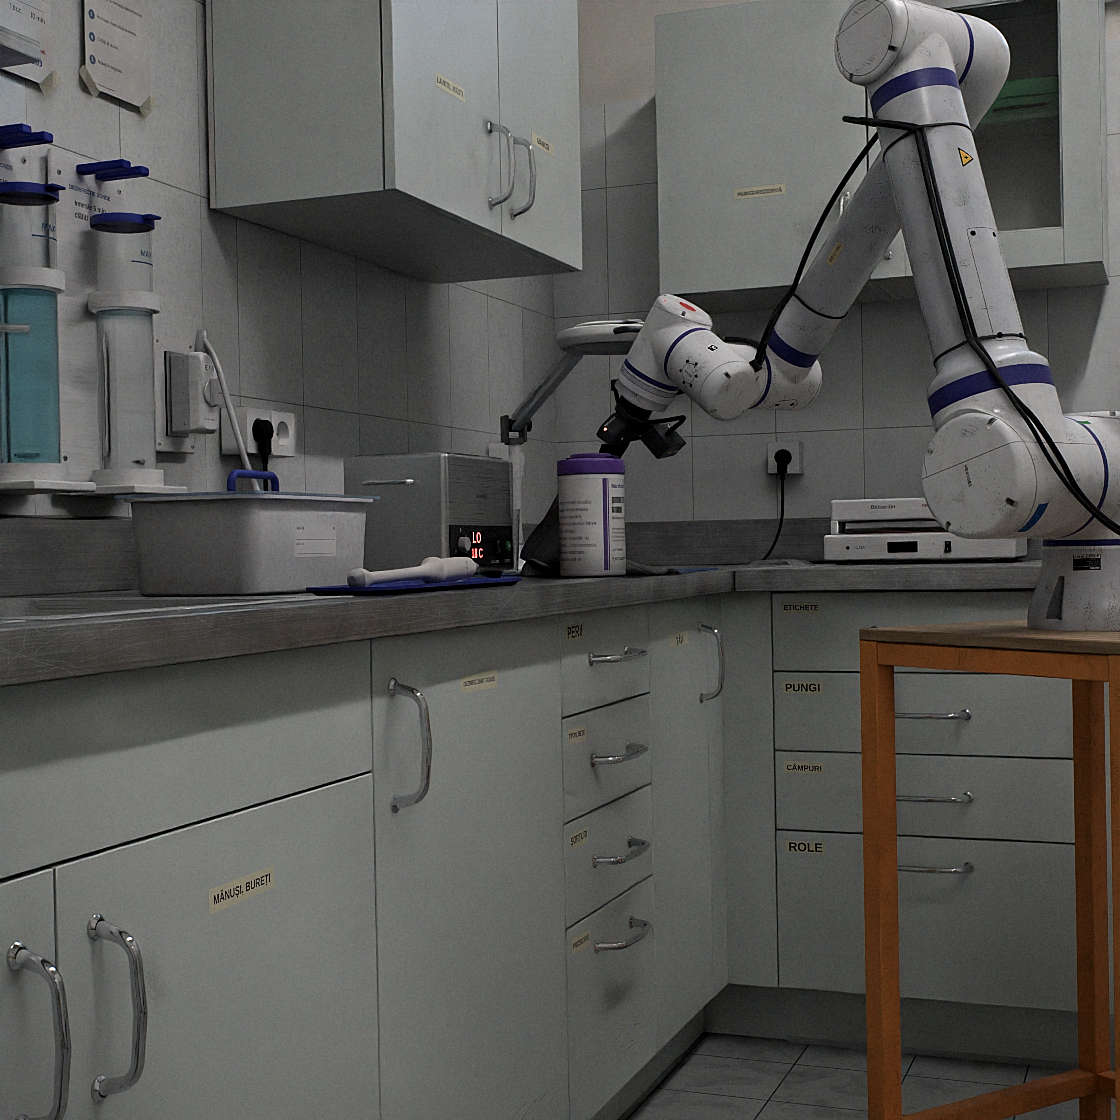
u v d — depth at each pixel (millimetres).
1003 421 1957
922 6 2125
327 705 1616
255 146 2440
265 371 2635
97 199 2204
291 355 2714
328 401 2830
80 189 2170
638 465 3792
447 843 1875
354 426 2918
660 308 2536
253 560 1808
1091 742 2422
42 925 1207
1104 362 3409
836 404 3619
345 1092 1639
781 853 2975
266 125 2432
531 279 3734
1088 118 3102
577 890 2275
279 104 2423
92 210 2193
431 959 1830
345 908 1644
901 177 2098
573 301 3845
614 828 2427
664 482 3769
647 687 2588
